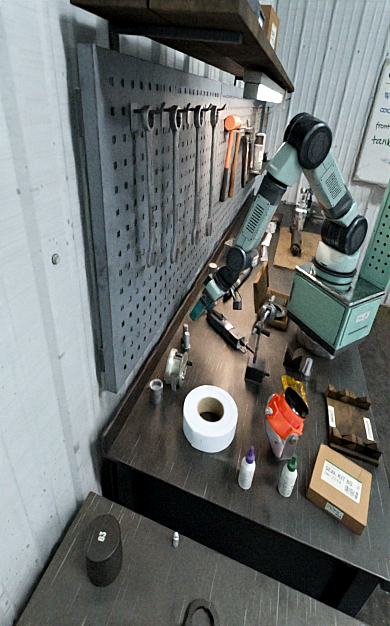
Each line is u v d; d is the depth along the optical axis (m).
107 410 0.842
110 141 0.534
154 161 0.717
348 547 0.651
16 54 0.378
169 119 0.694
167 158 0.788
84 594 0.583
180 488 0.715
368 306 1.030
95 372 0.747
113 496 1.008
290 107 2.752
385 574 0.620
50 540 0.689
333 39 2.489
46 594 0.577
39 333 0.533
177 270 1.140
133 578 0.609
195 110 0.845
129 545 0.652
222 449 0.799
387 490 0.759
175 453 0.781
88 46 0.450
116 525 0.598
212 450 0.787
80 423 0.723
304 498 0.724
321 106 2.691
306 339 1.157
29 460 0.569
